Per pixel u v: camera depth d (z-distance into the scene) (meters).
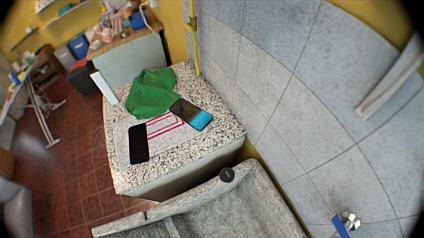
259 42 0.259
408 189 0.072
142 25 0.932
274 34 0.216
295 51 0.196
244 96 0.406
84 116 1.660
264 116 0.358
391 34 0.064
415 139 0.064
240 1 0.239
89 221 1.004
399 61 0.063
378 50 0.084
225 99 0.535
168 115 0.521
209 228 0.646
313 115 0.217
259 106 0.360
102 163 1.327
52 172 1.228
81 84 1.677
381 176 0.116
